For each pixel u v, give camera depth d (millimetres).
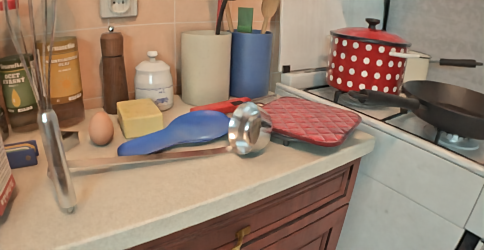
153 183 396
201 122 564
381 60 616
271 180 423
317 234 613
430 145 493
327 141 474
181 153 456
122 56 584
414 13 914
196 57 629
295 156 482
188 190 387
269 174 431
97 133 461
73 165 382
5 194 300
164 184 396
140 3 621
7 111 487
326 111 595
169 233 353
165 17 665
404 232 562
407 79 795
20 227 292
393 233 585
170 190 384
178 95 741
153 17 650
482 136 448
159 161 450
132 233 321
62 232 296
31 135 504
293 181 454
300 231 567
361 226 656
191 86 659
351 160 536
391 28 1001
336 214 628
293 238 561
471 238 450
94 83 629
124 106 548
